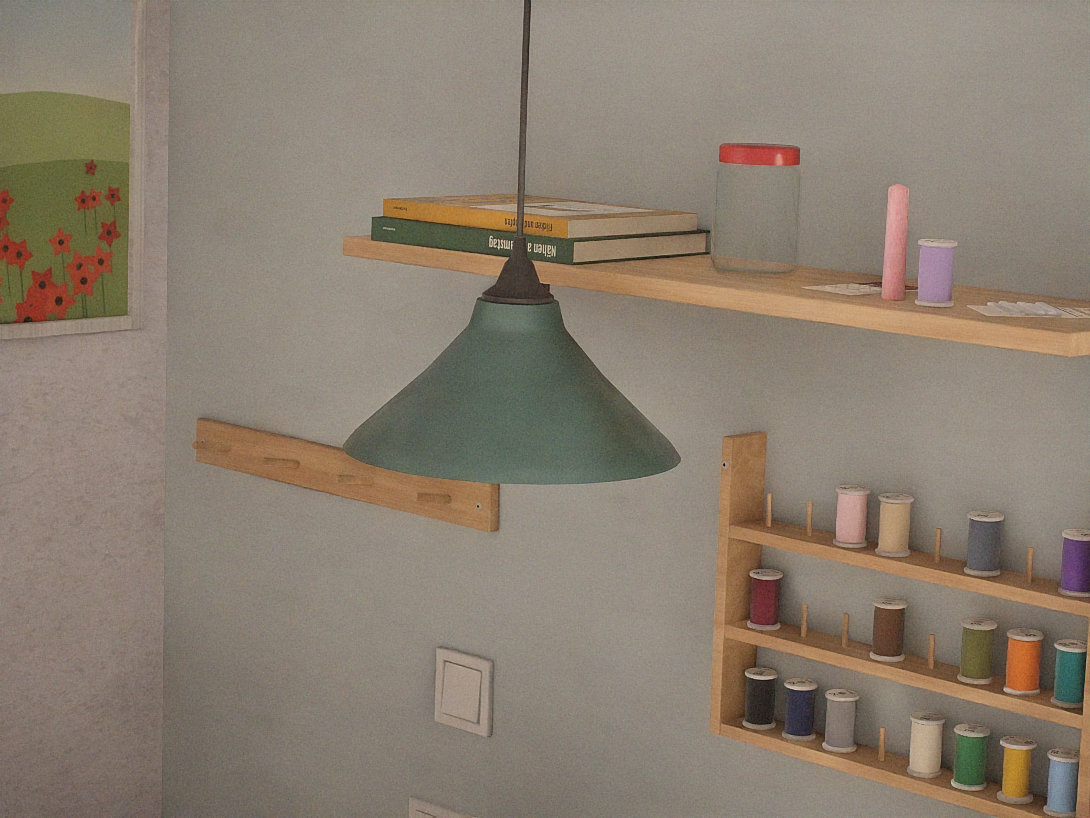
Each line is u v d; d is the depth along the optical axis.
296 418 2.736
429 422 2.013
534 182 2.448
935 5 2.099
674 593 2.365
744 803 2.326
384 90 2.590
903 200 1.958
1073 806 2.038
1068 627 2.060
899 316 1.906
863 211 2.170
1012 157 2.059
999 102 2.063
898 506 2.129
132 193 2.810
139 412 2.875
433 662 2.613
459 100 2.512
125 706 2.917
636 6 2.335
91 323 2.789
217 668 2.875
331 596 2.720
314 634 2.747
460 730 2.593
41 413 2.779
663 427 2.357
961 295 2.024
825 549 2.171
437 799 2.628
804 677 2.262
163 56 2.833
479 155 2.499
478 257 2.224
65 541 2.825
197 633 2.896
